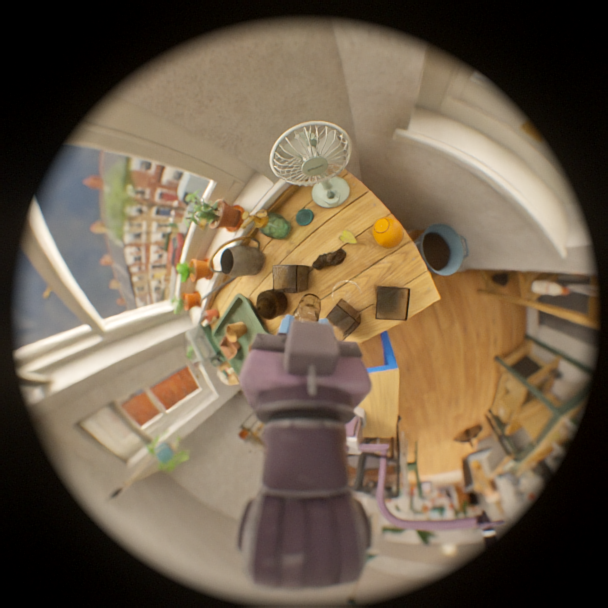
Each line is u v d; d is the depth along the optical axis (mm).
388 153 195
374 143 180
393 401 413
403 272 284
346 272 351
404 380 1107
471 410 692
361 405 484
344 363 92
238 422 1872
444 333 821
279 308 411
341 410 61
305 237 367
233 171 242
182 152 98
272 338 110
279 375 77
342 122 129
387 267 300
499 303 442
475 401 662
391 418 437
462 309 687
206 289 581
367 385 76
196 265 419
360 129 146
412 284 281
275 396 62
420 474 1324
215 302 670
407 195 352
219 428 1545
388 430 462
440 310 804
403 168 224
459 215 235
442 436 950
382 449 298
